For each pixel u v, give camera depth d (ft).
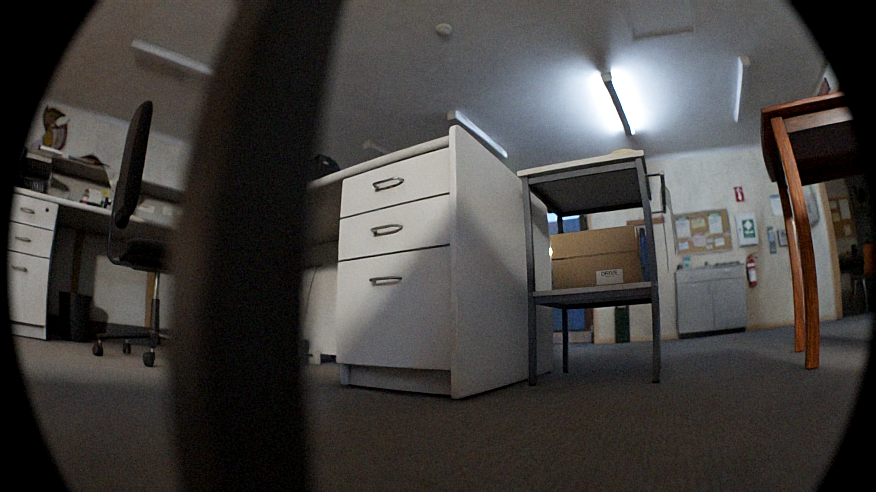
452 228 3.371
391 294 3.688
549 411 2.565
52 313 4.880
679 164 16.281
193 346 0.304
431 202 3.591
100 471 0.771
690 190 15.889
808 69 7.505
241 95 0.337
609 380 3.958
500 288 4.017
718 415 1.708
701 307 13.937
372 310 3.786
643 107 12.904
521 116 14.500
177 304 0.338
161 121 12.458
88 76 8.034
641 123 14.100
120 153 11.723
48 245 3.871
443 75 11.984
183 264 0.339
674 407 2.153
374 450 1.691
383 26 9.492
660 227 16.583
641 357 6.797
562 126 15.067
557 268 4.194
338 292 4.069
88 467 0.753
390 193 3.872
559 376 4.785
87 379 2.096
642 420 1.967
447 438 1.950
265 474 0.321
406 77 12.054
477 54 10.853
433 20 9.329
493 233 3.993
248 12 0.387
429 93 13.048
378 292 3.775
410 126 15.385
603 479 1.177
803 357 2.932
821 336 4.626
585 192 4.817
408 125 15.299
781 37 6.800
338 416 2.432
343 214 4.194
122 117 11.292
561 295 4.006
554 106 13.616
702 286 14.025
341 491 1.151
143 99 10.628
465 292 3.380
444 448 1.755
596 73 11.289
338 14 0.461
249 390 0.326
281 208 0.381
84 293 5.700
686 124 13.548
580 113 13.939
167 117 12.292
